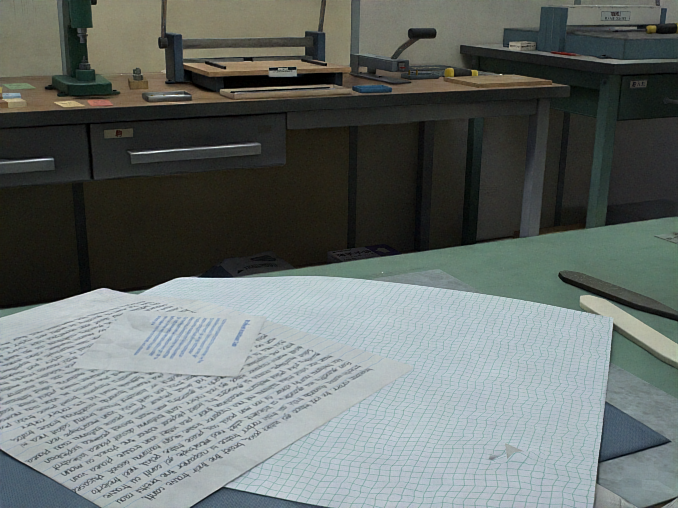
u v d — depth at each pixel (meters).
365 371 0.514
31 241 2.499
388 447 0.429
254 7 2.594
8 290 2.509
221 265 2.564
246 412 0.463
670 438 0.447
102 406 0.467
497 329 0.582
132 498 0.386
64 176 1.842
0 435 0.434
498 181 3.182
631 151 3.431
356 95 2.053
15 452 0.420
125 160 1.890
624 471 0.416
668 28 2.631
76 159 1.843
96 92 1.973
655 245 0.828
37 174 1.817
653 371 0.556
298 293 0.644
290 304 0.621
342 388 0.492
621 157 3.417
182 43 2.226
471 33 2.953
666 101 2.469
